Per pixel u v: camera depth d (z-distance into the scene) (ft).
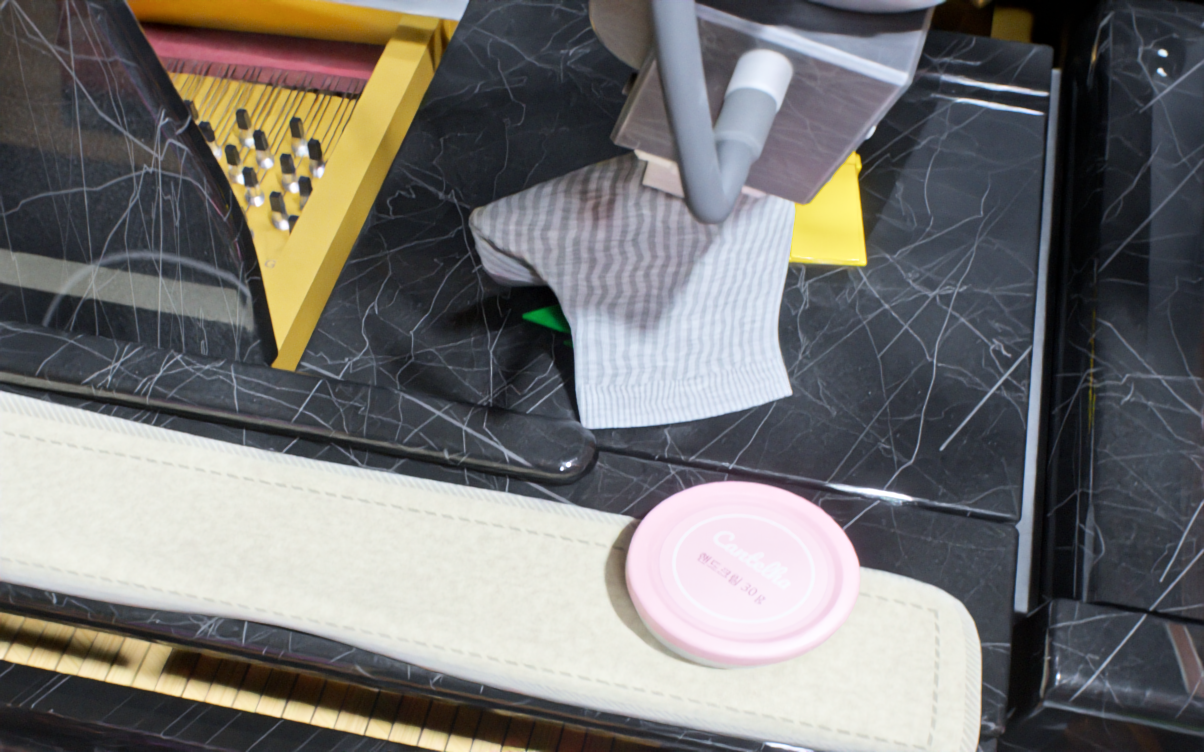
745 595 1.121
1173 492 1.219
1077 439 1.291
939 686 1.152
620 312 1.235
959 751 1.124
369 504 1.252
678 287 1.213
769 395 1.322
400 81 1.800
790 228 1.224
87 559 1.198
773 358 1.337
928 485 1.279
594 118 1.567
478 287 1.414
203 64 1.997
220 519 1.239
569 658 1.162
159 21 2.027
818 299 1.412
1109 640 1.132
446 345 1.369
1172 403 1.277
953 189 1.508
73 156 1.156
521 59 1.625
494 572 1.212
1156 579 1.167
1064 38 1.806
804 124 0.820
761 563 1.139
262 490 1.259
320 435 1.268
